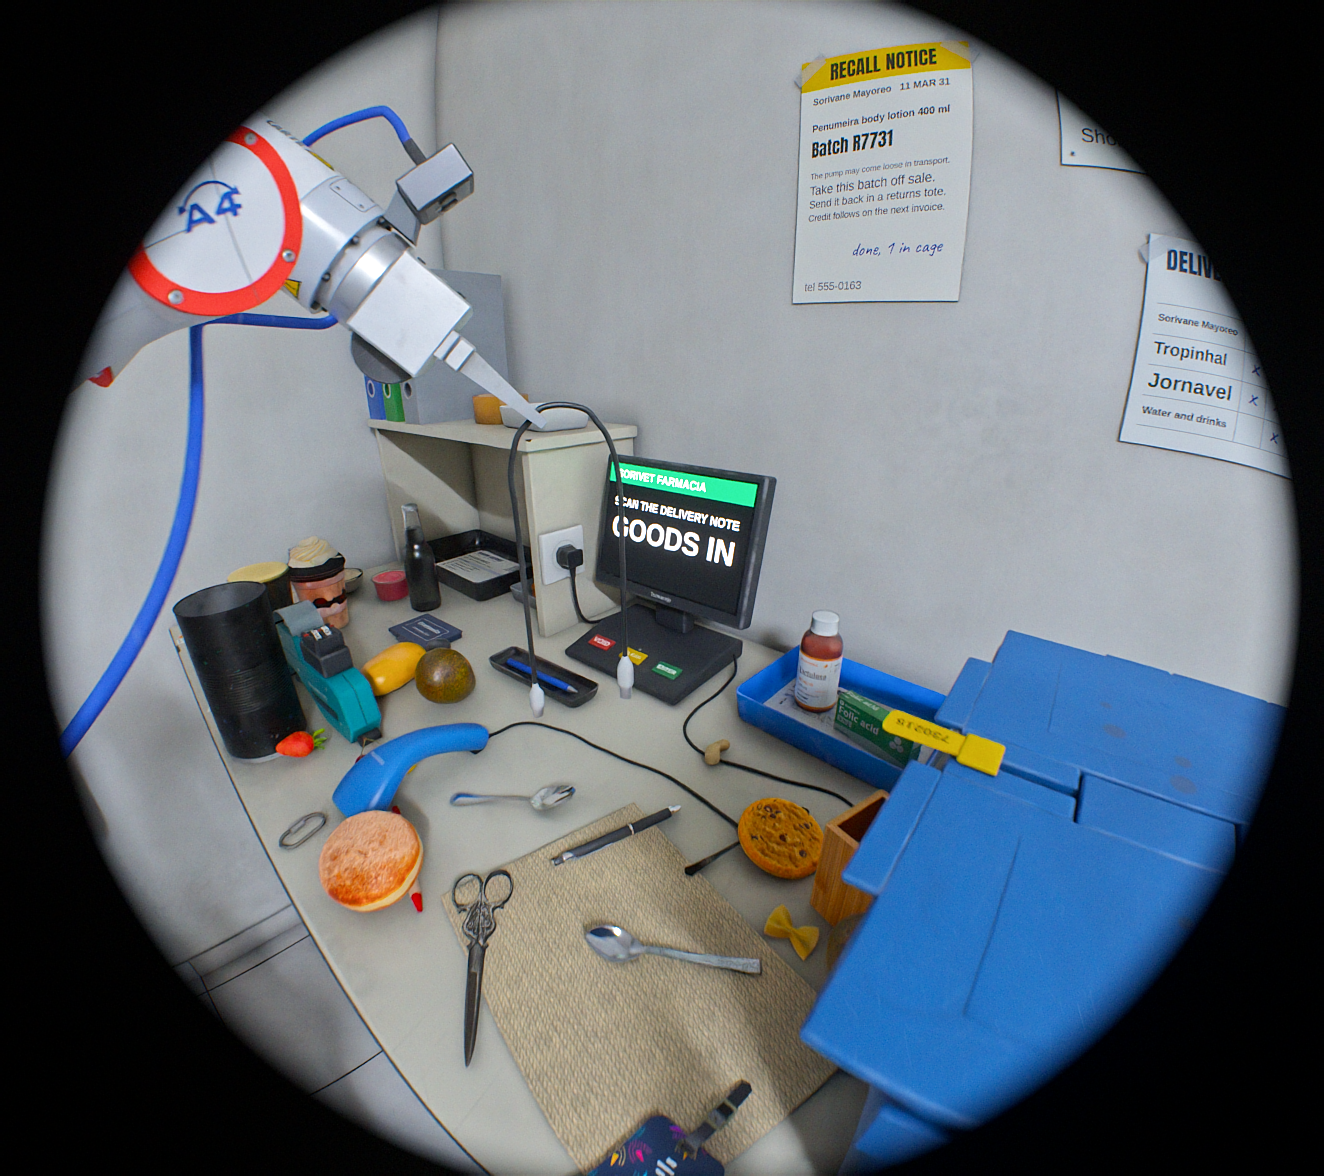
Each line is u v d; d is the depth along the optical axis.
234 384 0.936
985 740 0.276
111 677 0.152
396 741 0.561
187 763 1.019
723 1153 0.280
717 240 0.737
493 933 0.425
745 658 0.849
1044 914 0.183
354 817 0.465
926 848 0.217
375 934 0.420
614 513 0.865
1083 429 0.530
